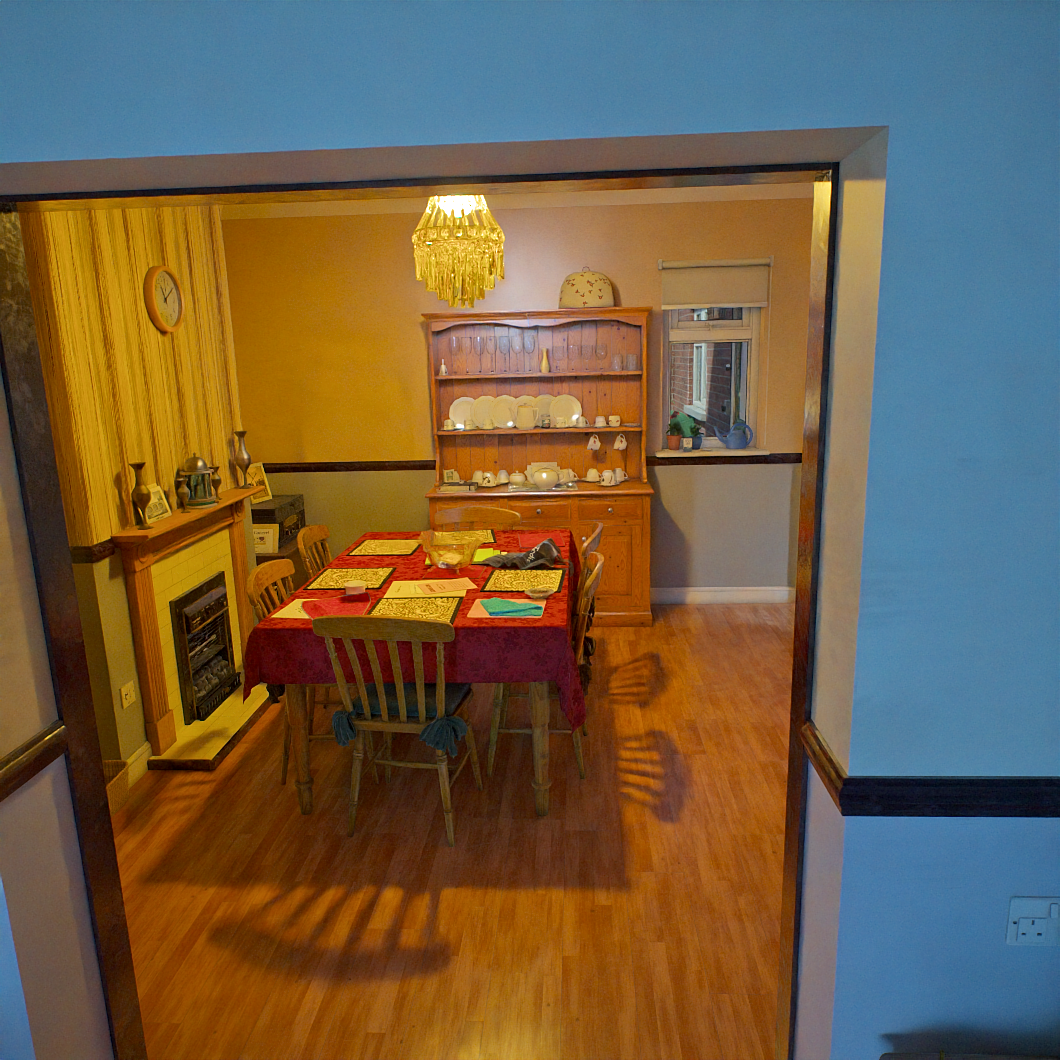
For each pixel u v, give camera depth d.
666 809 2.956
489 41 1.051
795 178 1.300
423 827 2.883
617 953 2.253
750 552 5.273
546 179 1.270
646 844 2.749
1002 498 1.142
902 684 1.209
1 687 1.375
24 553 1.437
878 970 1.317
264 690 4.025
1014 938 1.283
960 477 1.139
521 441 5.161
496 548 3.831
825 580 1.346
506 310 5.025
